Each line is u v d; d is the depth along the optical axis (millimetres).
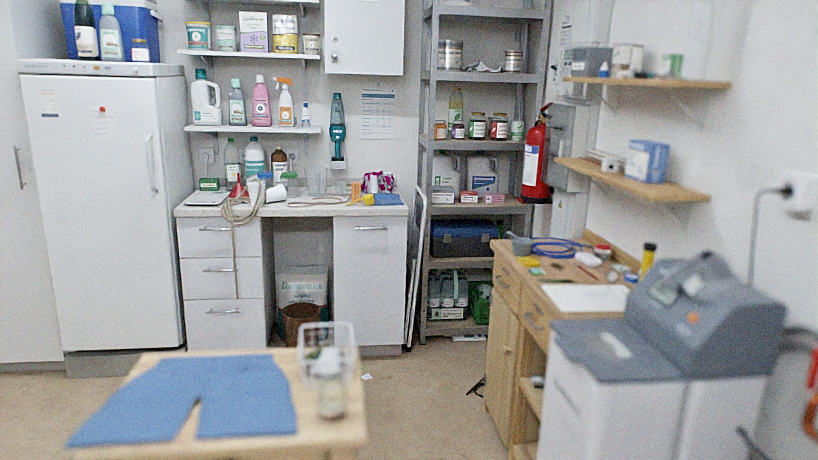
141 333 2716
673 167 1826
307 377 1480
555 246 2331
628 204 2108
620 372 1291
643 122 2002
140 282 2645
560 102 2542
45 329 2706
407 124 3209
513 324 2131
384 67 2881
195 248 2697
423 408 2608
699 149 1695
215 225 2679
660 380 1279
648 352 1390
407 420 2514
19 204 2529
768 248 1428
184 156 2893
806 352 1264
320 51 3033
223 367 1504
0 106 2406
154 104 2435
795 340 1346
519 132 3021
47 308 2678
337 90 3103
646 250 1841
